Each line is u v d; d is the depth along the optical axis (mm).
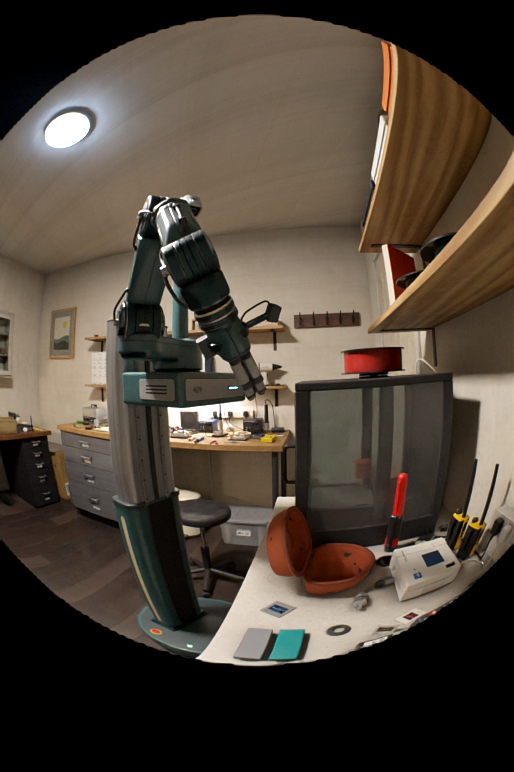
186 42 603
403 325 975
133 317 632
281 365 2460
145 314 648
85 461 2040
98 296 2831
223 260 2635
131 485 740
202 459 2482
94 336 2656
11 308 2468
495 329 575
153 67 744
